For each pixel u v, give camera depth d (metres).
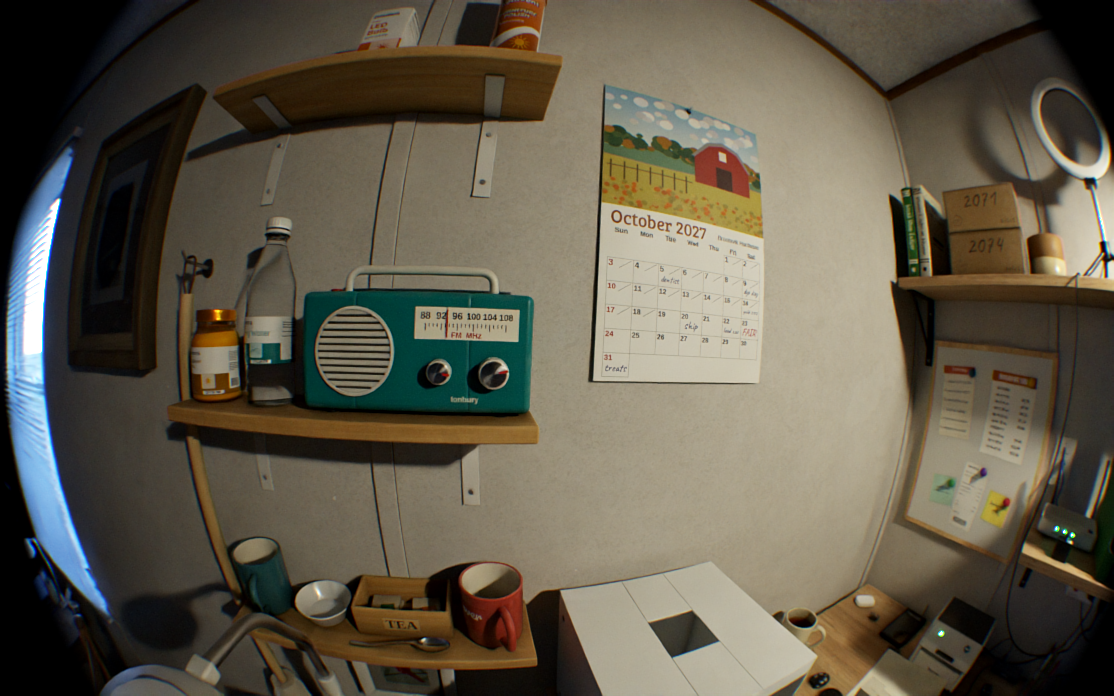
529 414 0.375
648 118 0.444
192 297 0.276
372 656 0.307
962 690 0.208
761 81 0.493
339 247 0.368
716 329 0.501
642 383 0.487
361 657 0.302
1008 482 0.374
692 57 0.454
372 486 0.409
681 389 0.504
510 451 0.451
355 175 0.361
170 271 0.284
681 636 0.534
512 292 0.431
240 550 0.317
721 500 0.548
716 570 0.499
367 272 0.327
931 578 0.539
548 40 0.396
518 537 0.466
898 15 0.314
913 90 0.515
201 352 0.251
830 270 0.567
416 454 0.421
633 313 0.466
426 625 0.364
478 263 0.417
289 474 0.375
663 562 0.534
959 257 0.448
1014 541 0.310
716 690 0.265
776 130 0.509
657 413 0.498
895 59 0.467
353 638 0.325
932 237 0.535
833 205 0.560
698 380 0.502
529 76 0.313
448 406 0.332
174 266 0.286
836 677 0.449
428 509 0.431
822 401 0.591
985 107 0.297
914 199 0.541
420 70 0.280
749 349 0.521
